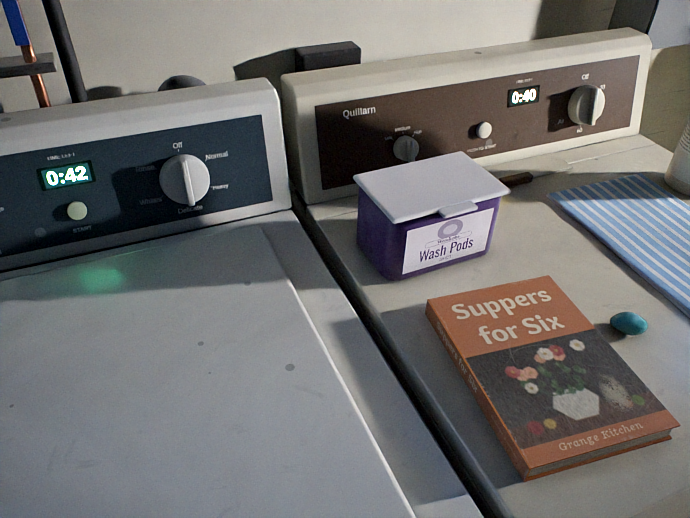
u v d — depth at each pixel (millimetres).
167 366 624
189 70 943
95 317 678
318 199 906
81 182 762
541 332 667
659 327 711
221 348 645
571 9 1167
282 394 598
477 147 981
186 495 512
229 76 975
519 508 529
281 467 535
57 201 761
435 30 1075
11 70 805
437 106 921
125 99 787
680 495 551
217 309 692
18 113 748
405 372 678
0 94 856
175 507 503
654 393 633
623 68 1035
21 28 758
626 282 775
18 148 721
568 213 896
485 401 598
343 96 857
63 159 744
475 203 735
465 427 594
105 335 657
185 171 776
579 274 785
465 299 707
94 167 762
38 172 738
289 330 668
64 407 581
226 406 585
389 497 514
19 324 667
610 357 640
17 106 875
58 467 530
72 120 740
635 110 1087
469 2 1068
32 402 585
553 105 1008
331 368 626
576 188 948
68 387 600
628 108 1076
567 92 1009
